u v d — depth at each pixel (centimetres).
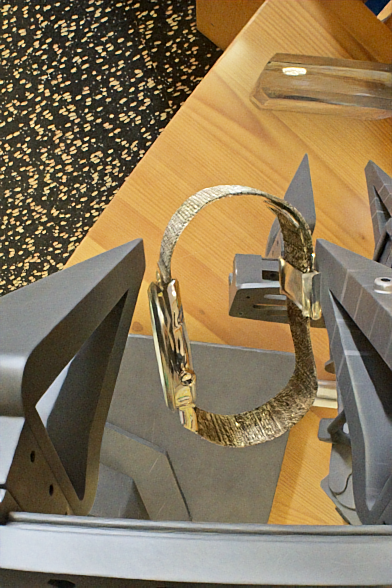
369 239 41.8
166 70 99.2
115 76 99.8
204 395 45.2
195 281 43.7
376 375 11.4
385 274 10.6
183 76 99.6
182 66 98.8
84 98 101.7
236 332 45.6
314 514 53.7
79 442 11.1
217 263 43.1
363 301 10.1
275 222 31.9
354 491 11.5
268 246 32.0
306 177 30.1
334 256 11.9
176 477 48.7
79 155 106.6
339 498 25.0
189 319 45.2
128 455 46.9
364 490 10.8
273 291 26.9
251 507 50.2
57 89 100.9
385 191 30.4
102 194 110.1
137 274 13.7
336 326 12.2
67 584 7.0
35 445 8.3
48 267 117.0
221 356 43.7
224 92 37.4
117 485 45.8
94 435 11.5
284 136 38.7
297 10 34.7
